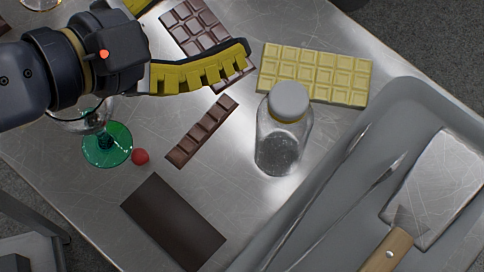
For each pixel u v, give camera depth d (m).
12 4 0.913
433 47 1.848
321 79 0.872
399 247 0.750
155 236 0.801
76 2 0.915
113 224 0.813
